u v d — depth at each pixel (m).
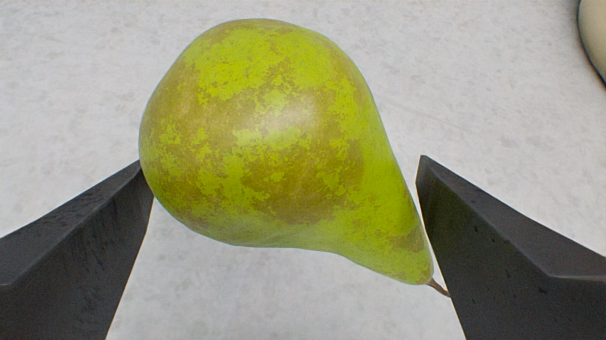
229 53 0.094
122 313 0.201
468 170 0.260
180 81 0.095
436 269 0.228
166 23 0.293
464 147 0.269
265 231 0.100
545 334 0.077
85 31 0.282
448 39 0.315
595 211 0.256
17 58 0.266
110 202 0.099
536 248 0.083
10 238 0.083
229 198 0.092
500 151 0.270
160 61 0.277
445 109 0.282
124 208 0.105
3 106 0.248
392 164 0.114
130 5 0.298
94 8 0.293
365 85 0.109
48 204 0.223
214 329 0.202
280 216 0.097
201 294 0.209
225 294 0.210
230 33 0.098
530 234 0.087
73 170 0.233
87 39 0.279
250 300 0.210
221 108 0.090
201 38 0.101
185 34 0.290
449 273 0.110
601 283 0.064
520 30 0.328
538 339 0.079
